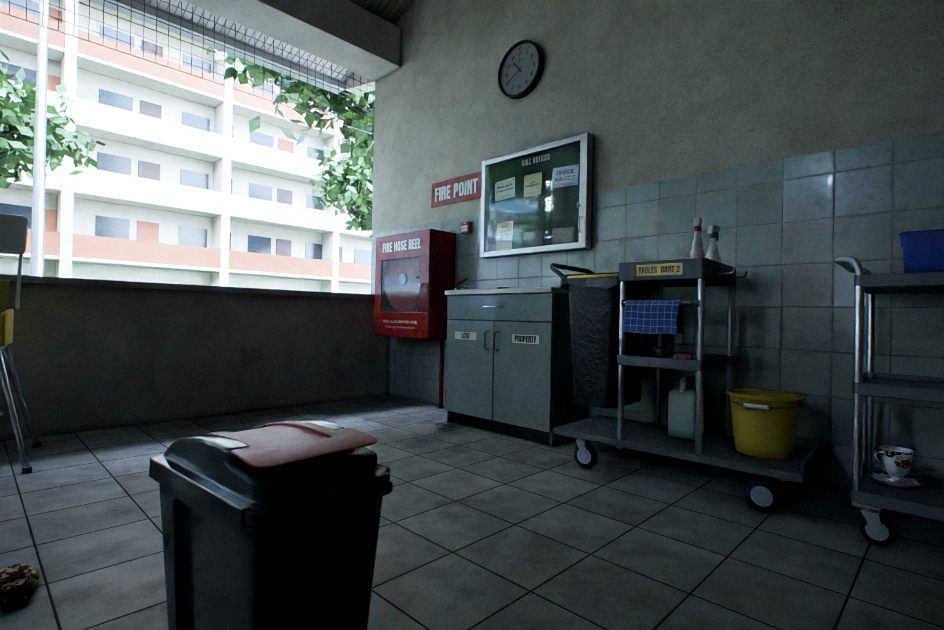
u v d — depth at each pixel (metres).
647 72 2.842
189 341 3.347
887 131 2.095
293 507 0.743
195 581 0.899
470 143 3.833
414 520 1.762
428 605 1.247
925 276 1.548
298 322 3.897
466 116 3.869
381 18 4.315
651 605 1.267
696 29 2.654
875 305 2.112
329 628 0.832
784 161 2.357
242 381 3.598
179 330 3.304
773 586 1.370
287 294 3.749
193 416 3.370
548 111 3.322
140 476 2.168
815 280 2.262
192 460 0.875
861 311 1.655
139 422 3.148
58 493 1.950
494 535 1.654
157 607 1.215
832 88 2.231
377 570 1.412
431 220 4.137
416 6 4.330
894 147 2.078
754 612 1.245
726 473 2.383
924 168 2.012
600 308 2.377
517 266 3.484
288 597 0.767
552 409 2.800
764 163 2.416
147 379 3.176
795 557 1.542
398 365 4.413
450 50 4.012
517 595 1.300
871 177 2.129
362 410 3.764
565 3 3.243
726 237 2.530
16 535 1.583
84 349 2.946
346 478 0.842
